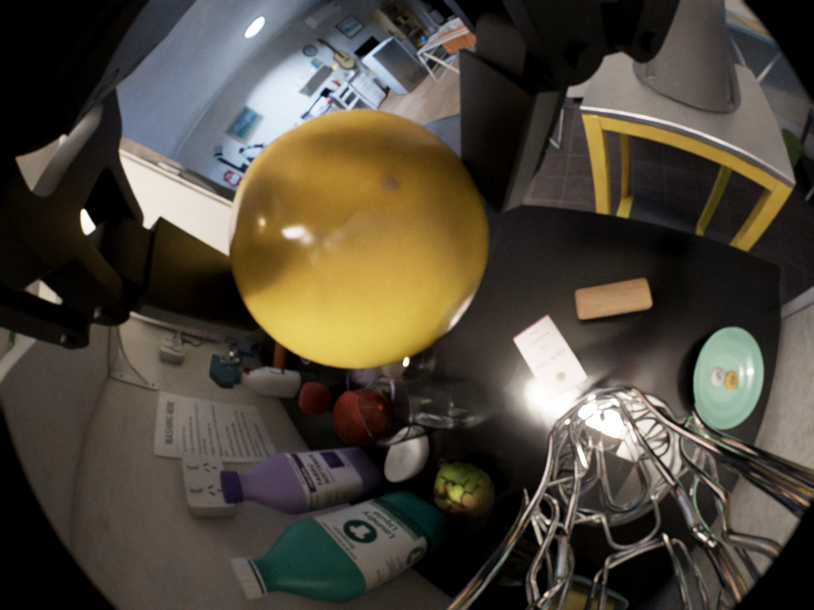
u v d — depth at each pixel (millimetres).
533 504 77
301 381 564
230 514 200
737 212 496
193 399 390
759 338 92
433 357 355
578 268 264
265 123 2676
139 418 222
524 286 302
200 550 112
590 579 117
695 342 154
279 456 266
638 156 921
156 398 301
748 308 109
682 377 156
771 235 326
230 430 387
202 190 552
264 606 89
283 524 247
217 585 80
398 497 278
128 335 371
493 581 162
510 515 217
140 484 123
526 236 318
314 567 121
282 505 206
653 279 202
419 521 232
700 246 165
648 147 880
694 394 140
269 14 1224
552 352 243
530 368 269
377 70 2632
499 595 139
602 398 164
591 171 1103
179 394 370
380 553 164
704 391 126
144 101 573
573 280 265
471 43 859
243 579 74
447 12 3863
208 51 891
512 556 178
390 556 165
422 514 248
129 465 130
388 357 54
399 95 3113
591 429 197
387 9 2950
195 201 545
